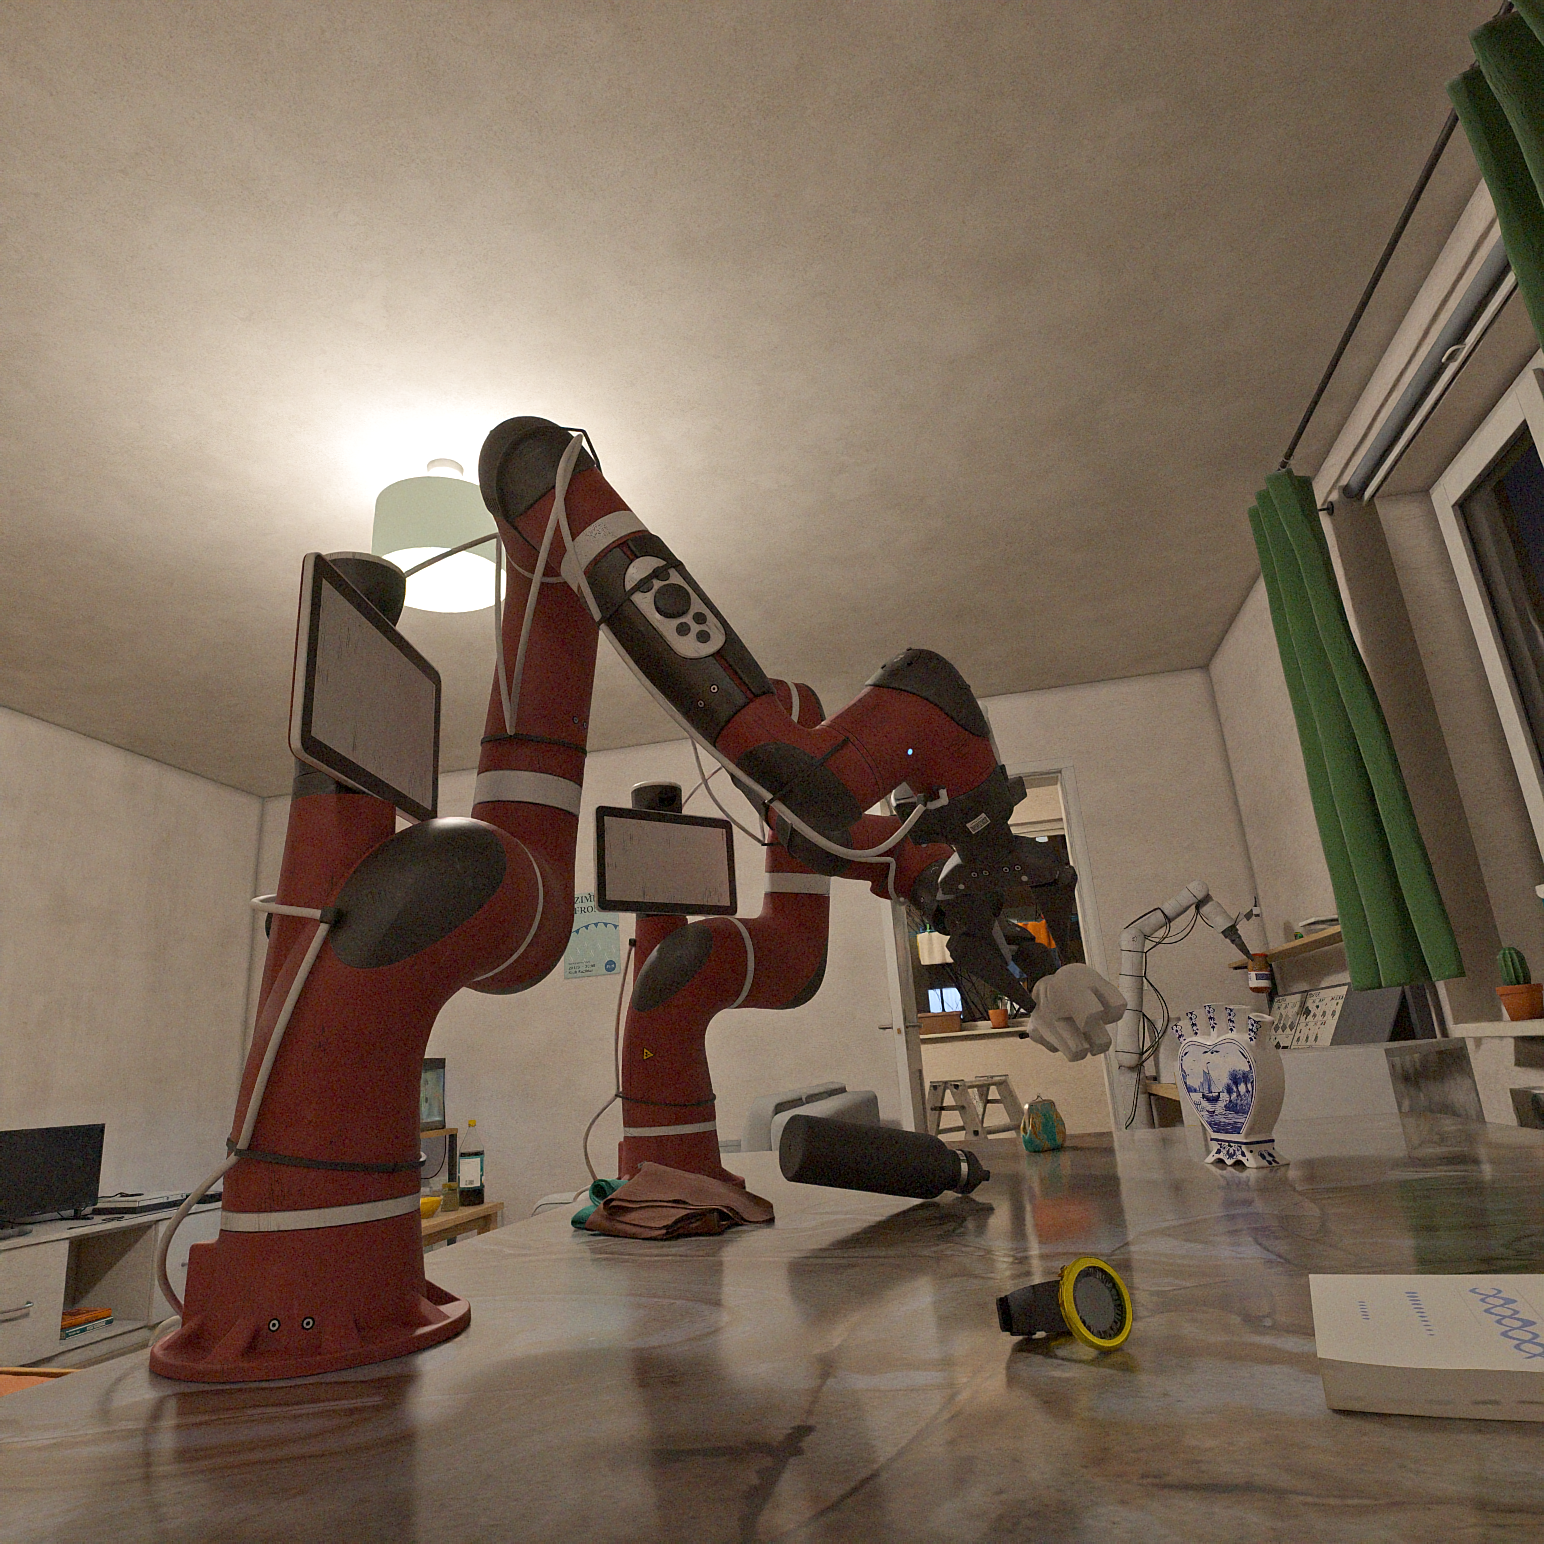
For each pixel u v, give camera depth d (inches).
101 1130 157.91
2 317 80.29
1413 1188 37.05
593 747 199.41
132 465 100.84
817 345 91.54
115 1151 167.67
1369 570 108.03
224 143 67.17
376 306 82.86
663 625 32.45
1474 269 80.07
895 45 64.14
